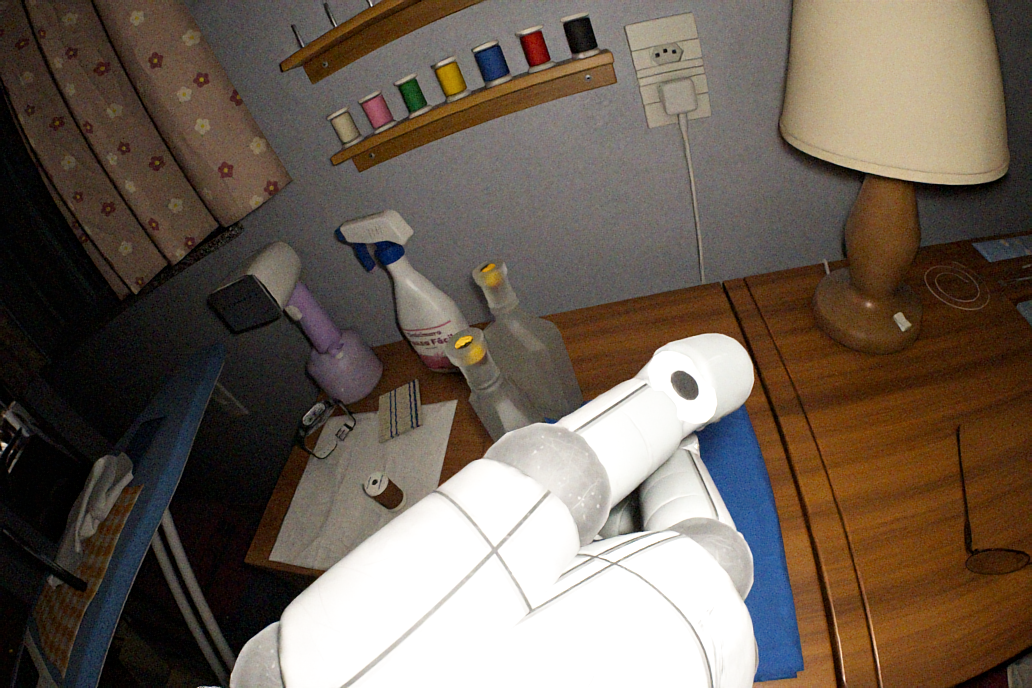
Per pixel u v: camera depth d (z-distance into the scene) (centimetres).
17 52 20.3
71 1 21.1
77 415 125.7
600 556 5.9
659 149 45.3
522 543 5.5
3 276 80.0
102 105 30.6
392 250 47.1
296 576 46.0
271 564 44.0
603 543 6.4
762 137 42.1
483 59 36.7
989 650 12.7
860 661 17.6
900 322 30.8
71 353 91.8
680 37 35.3
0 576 67.8
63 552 36.0
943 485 22.3
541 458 7.0
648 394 8.9
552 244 56.2
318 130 46.5
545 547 5.7
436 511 5.9
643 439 8.2
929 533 20.7
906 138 17.7
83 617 27.4
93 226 38.4
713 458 32.5
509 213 53.5
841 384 32.4
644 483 10.1
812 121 23.2
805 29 20.2
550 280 60.4
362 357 60.2
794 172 44.2
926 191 41.0
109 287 73.4
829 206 46.3
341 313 68.8
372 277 62.8
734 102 39.9
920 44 13.9
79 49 25.1
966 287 32.5
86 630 25.8
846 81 19.0
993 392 24.2
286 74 41.1
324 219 56.0
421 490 45.6
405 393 58.2
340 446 55.7
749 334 40.6
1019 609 12.9
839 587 21.7
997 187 36.5
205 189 39.7
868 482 25.7
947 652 14.6
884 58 16.1
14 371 82.0
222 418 100.9
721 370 10.0
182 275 65.4
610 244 55.2
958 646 14.4
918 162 17.9
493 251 57.9
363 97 39.9
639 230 53.2
